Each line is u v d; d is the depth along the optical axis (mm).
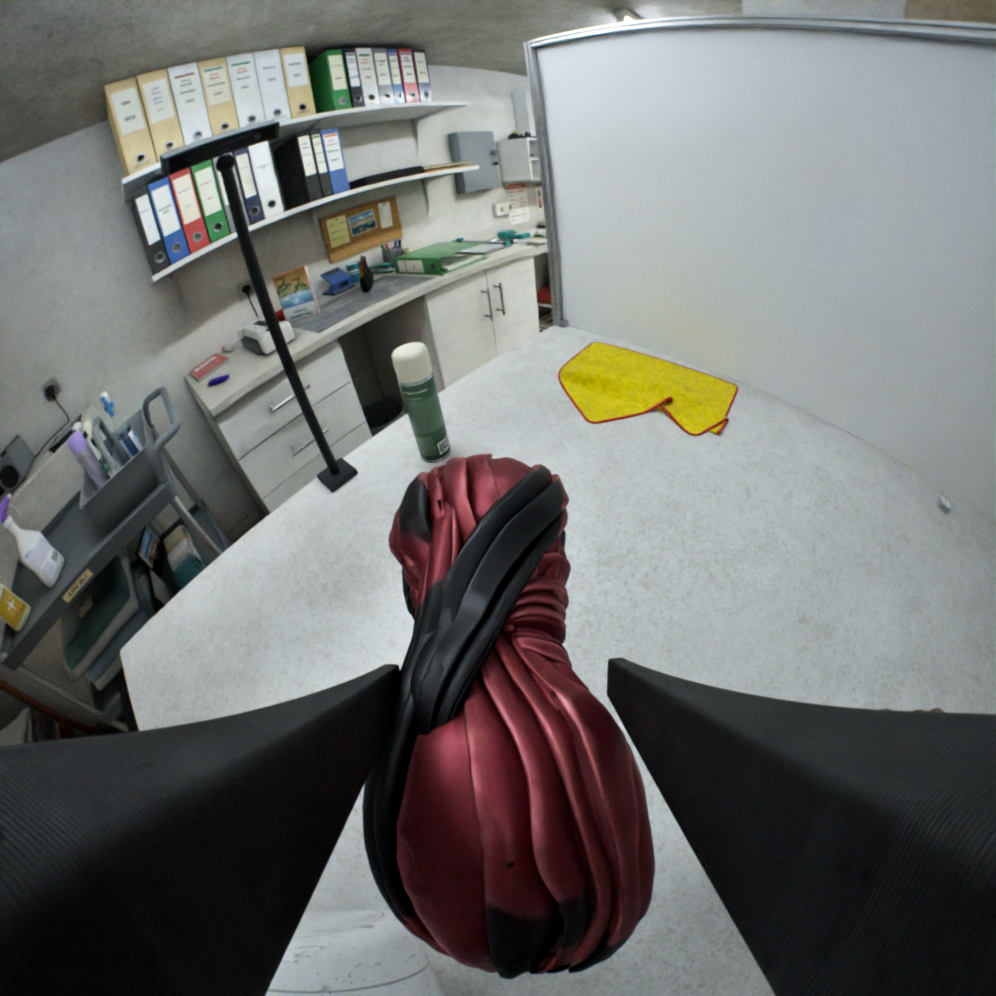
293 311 1364
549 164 737
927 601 358
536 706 72
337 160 1094
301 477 1364
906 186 270
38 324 632
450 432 760
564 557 119
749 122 400
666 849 262
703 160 521
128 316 955
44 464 663
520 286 1834
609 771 62
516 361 929
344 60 809
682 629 441
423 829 54
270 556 593
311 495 685
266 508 1346
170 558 952
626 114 539
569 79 535
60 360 767
